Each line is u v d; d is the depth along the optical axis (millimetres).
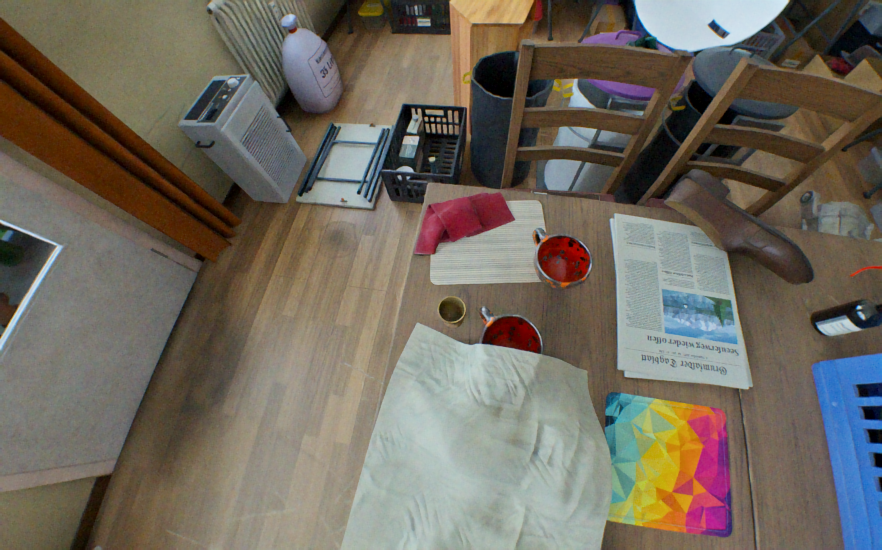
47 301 853
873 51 1470
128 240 1094
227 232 1418
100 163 859
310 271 1423
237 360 1267
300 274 1420
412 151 1463
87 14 838
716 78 870
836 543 363
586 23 2181
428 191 651
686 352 481
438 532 393
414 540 397
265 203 1604
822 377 445
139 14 992
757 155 1595
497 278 560
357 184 1592
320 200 1563
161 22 1077
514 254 578
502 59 1176
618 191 1511
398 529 412
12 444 772
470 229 590
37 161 794
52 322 871
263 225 1546
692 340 488
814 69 1714
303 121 1856
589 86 1162
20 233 1648
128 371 1139
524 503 395
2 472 744
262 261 1459
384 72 2015
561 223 604
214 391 1216
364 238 1481
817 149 685
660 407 459
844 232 1107
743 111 831
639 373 478
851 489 370
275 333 1309
